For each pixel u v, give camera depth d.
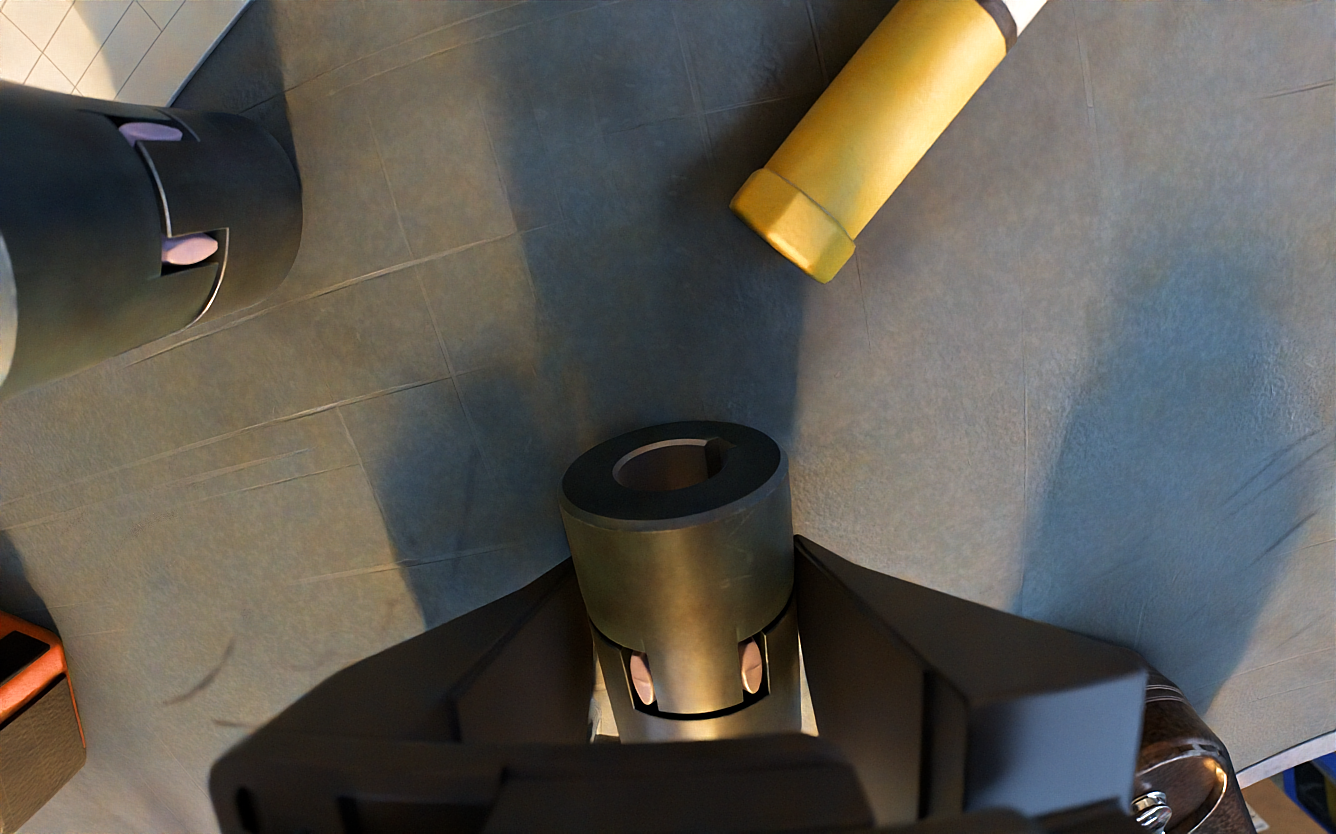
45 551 0.143
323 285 0.115
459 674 0.066
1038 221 0.109
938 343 0.119
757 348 0.120
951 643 0.063
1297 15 0.090
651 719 0.107
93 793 0.191
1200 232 0.107
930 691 0.059
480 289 0.116
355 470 0.131
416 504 0.134
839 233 0.092
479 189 0.108
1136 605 0.146
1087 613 0.146
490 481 0.132
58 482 0.134
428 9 0.095
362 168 0.106
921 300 0.116
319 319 0.118
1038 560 0.139
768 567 0.098
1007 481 0.131
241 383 0.123
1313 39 0.092
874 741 0.074
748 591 0.096
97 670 0.162
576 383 0.123
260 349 0.120
